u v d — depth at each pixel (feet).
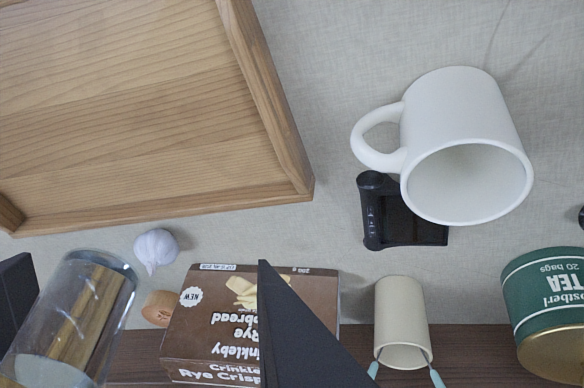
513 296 1.553
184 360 1.612
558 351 1.415
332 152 1.398
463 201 1.134
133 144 1.454
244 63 1.063
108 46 1.222
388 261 1.726
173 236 1.791
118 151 1.485
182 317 1.725
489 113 0.992
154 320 2.141
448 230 1.443
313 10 1.106
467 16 1.070
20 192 1.700
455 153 1.256
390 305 1.683
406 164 1.012
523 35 1.084
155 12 1.137
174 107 1.329
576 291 1.412
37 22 1.206
